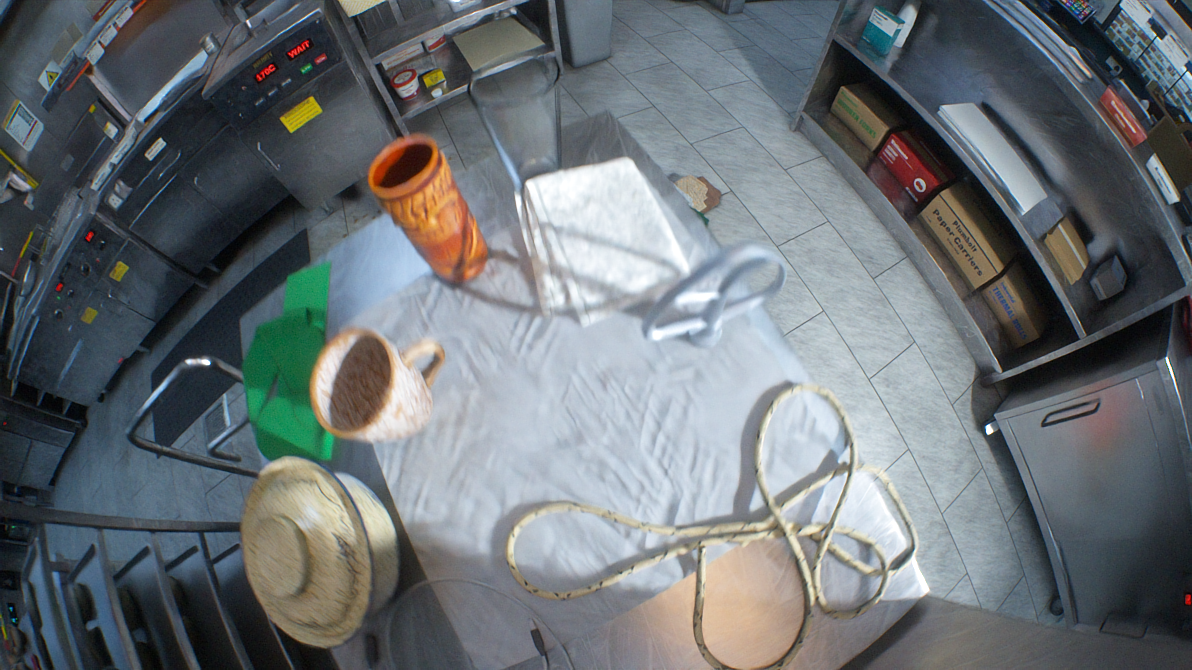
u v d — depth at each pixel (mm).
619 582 333
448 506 347
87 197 519
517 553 338
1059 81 511
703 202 1476
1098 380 675
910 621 314
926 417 1290
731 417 377
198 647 509
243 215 1257
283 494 249
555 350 393
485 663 304
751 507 354
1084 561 803
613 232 416
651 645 316
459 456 361
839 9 1026
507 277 415
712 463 365
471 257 379
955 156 1296
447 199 302
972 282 1268
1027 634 178
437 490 351
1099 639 111
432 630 311
